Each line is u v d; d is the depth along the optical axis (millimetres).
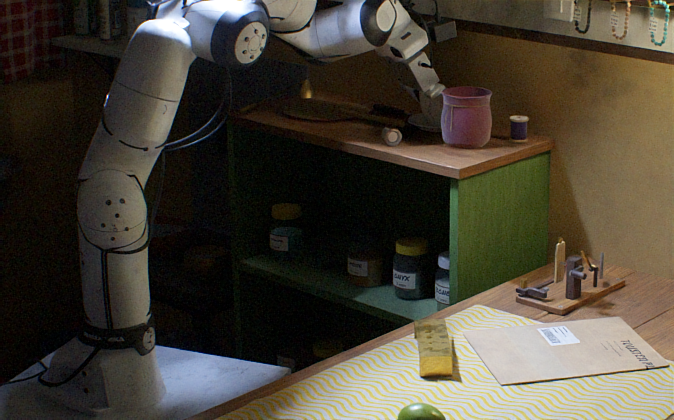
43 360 2334
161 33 2029
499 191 2523
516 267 2617
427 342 2125
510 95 2661
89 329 2134
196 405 2188
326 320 3122
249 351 2943
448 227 2830
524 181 2579
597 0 2483
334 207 3031
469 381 2074
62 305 3714
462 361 2146
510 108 2668
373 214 2959
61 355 2180
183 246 3183
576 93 2561
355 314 3069
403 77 2617
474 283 2520
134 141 2050
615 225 2576
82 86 3561
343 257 2899
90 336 2134
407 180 2872
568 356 2161
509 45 2634
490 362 2136
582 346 2200
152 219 2125
